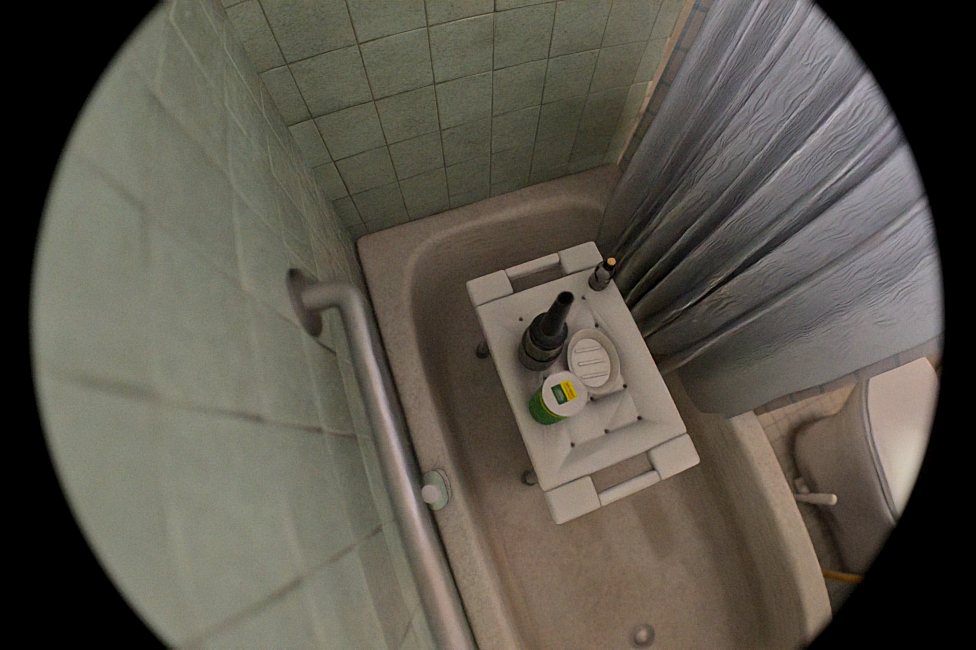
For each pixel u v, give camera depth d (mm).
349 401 499
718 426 896
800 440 1180
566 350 779
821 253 520
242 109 423
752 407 775
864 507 899
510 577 982
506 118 808
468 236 1029
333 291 430
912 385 835
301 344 396
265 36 494
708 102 573
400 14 538
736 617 941
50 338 117
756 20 443
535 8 597
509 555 1029
